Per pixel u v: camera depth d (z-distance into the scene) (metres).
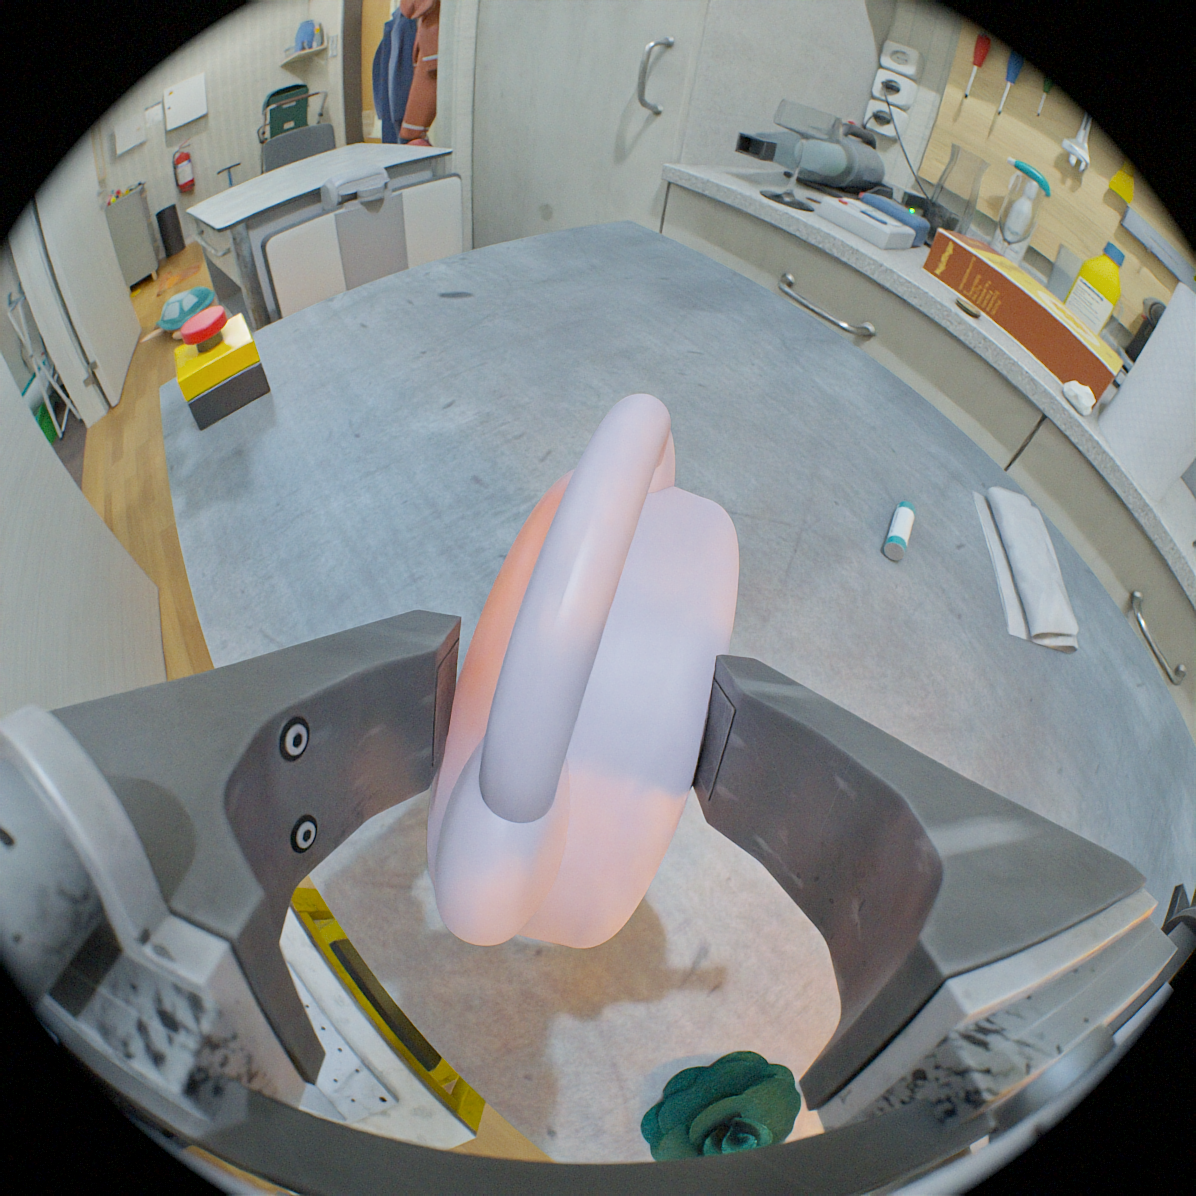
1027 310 0.371
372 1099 0.330
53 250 0.740
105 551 0.838
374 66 1.338
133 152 1.532
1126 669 0.289
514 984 0.176
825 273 0.523
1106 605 0.324
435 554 0.278
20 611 0.454
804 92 0.525
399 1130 0.317
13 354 1.122
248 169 2.547
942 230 0.406
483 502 0.299
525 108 0.661
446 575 0.272
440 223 0.688
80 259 0.988
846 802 0.062
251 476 0.297
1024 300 0.367
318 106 2.291
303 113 2.087
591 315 0.421
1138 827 0.213
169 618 1.082
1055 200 0.429
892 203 0.505
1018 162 0.404
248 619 0.246
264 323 0.664
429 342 0.383
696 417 0.357
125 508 1.246
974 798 0.052
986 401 0.449
